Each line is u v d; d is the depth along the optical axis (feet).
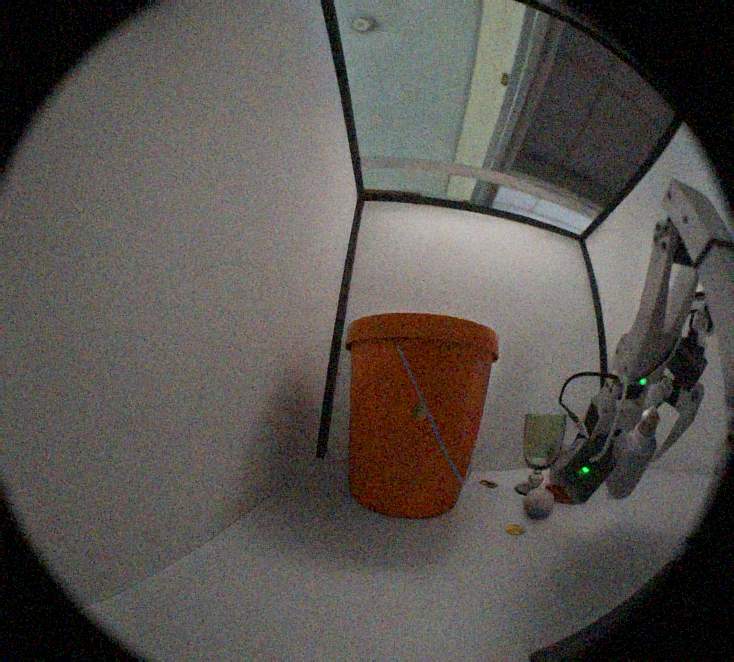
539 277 1.905
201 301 0.510
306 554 0.539
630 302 1.230
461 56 2.077
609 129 2.453
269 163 0.668
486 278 1.961
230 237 0.579
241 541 0.518
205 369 0.545
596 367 1.612
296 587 0.374
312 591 0.369
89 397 0.212
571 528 0.508
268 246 0.797
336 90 1.057
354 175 1.967
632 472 0.365
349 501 1.014
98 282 0.225
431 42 1.936
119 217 0.236
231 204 0.547
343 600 0.349
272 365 0.942
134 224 0.274
